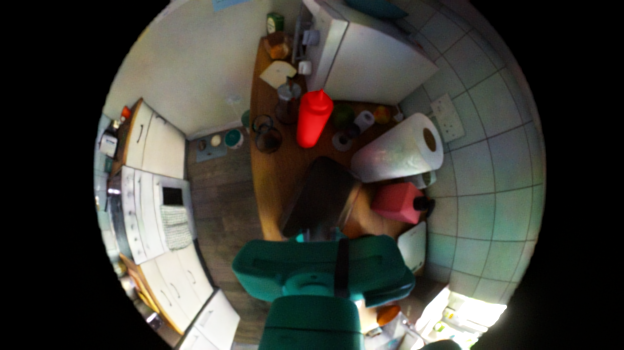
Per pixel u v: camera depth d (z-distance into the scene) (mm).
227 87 654
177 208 621
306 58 311
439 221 351
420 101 360
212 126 1005
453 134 262
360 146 388
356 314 56
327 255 130
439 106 267
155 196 421
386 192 328
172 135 661
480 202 185
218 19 168
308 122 223
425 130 174
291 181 330
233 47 382
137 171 250
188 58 268
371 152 267
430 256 370
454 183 289
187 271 515
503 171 100
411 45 168
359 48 186
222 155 1095
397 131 190
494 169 134
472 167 215
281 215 312
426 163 154
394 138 195
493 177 138
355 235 344
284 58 371
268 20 281
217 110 830
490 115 113
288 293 101
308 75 324
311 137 283
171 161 665
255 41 405
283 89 243
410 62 207
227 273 913
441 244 326
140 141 269
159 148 498
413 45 175
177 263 447
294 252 137
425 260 395
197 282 559
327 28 143
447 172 315
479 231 171
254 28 321
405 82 292
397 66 231
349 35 154
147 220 288
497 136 107
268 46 316
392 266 97
